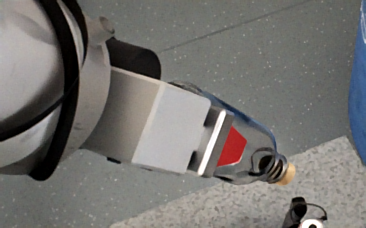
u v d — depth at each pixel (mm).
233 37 1730
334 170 624
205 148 421
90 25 364
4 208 1571
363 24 1341
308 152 629
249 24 1744
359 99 1485
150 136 384
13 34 320
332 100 1680
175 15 1747
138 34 1727
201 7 1757
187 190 1596
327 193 616
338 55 1721
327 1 1771
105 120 389
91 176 1601
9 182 1592
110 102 390
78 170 1605
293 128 1653
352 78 1539
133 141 382
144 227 602
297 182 619
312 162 626
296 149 1635
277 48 1723
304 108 1671
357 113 1530
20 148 348
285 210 610
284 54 1718
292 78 1697
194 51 1715
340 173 623
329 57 1718
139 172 1607
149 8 1752
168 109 389
